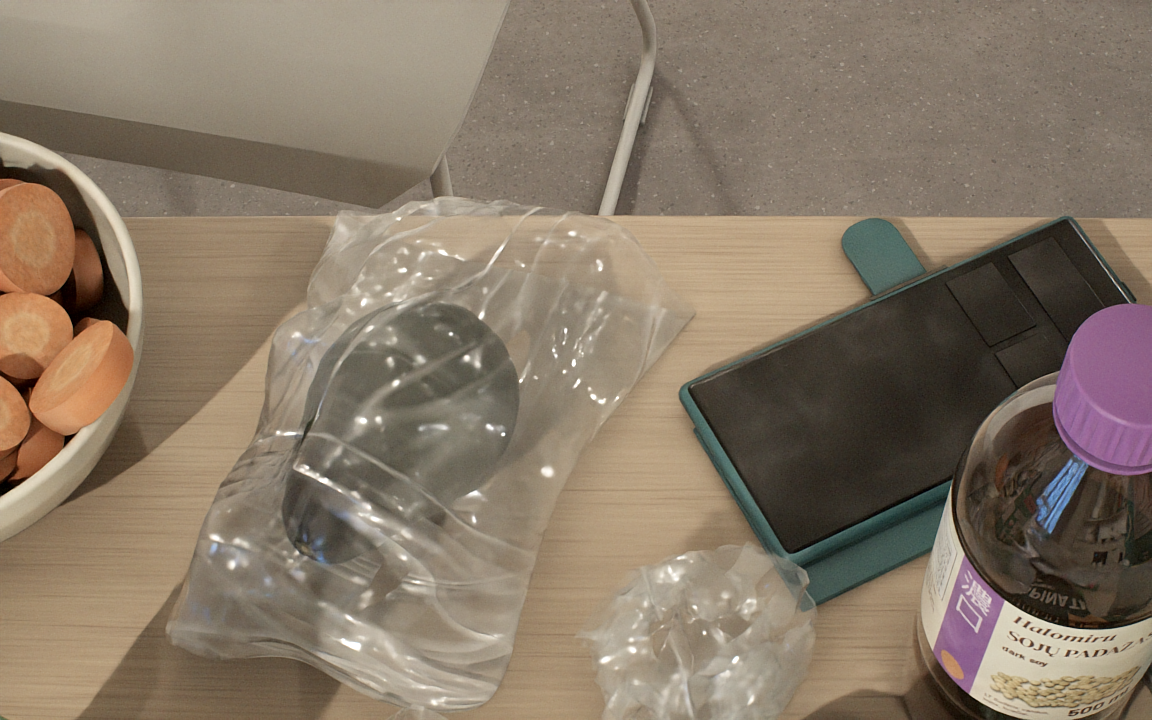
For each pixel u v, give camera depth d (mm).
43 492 672
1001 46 1801
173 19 1237
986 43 1803
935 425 726
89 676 698
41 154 732
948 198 1719
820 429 726
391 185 1192
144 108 1212
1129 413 512
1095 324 525
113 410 684
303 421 691
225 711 691
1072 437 530
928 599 628
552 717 688
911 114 1764
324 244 786
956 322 748
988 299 751
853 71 1789
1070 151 1742
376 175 1191
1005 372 737
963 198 1719
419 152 1185
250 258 784
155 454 742
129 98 1215
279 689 695
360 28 1225
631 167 1741
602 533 722
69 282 731
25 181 748
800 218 788
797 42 1806
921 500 715
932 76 1785
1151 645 593
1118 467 530
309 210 1726
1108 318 526
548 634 704
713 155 1746
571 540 721
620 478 733
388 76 1203
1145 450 519
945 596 607
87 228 740
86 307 736
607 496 730
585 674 696
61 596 714
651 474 734
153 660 701
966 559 579
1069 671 590
